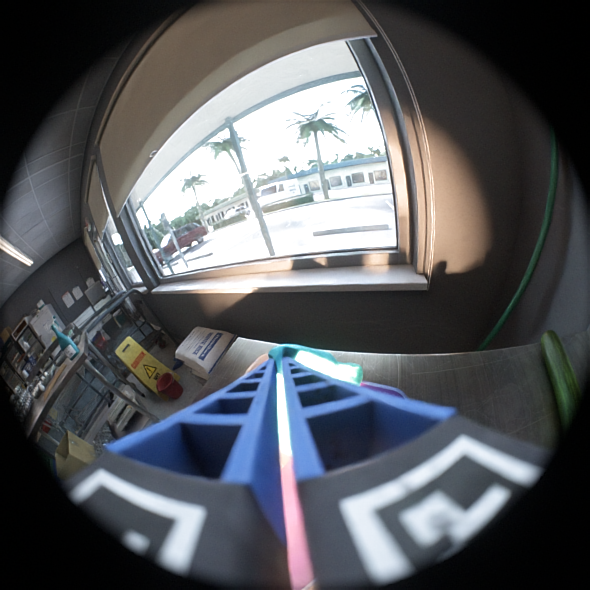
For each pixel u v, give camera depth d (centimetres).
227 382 22.5
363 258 60.7
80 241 247.7
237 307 94.0
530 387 5.8
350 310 67.7
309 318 78.6
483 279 38.2
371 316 65.7
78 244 242.6
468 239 35.1
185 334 165.0
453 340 56.2
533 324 18.3
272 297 79.0
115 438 54.3
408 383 15.6
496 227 28.0
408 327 61.9
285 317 84.1
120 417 65.9
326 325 77.5
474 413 9.0
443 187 31.3
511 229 24.8
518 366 8.8
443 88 13.0
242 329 106.4
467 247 36.5
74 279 240.2
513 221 23.2
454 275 43.1
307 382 5.3
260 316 90.9
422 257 45.3
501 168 17.8
